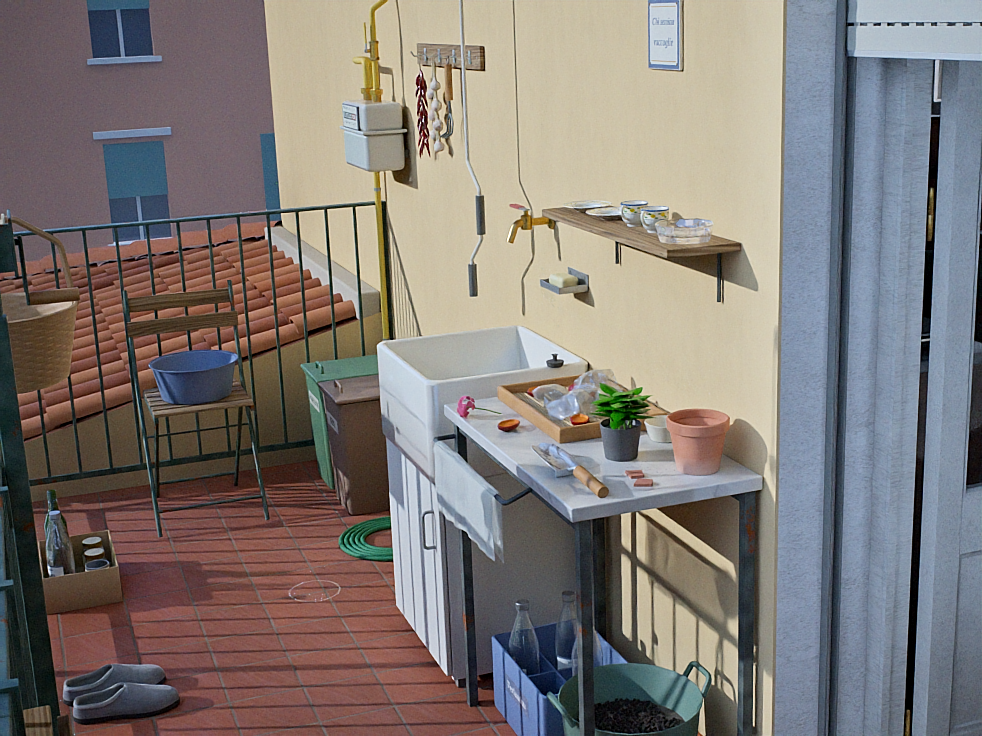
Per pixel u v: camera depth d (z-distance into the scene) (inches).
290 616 161.98
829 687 114.15
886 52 95.21
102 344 237.98
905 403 107.57
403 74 189.94
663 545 128.51
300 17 246.85
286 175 277.09
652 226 112.93
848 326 105.22
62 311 103.57
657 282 122.77
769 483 108.31
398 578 156.87
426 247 189.83
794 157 101.19
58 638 158.61
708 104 110.00
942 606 110.88
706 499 118.98
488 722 136.25
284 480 209.28
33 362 102.74
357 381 196.88
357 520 191.66
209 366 194.75
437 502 131.20
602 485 105.32
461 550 135.22
